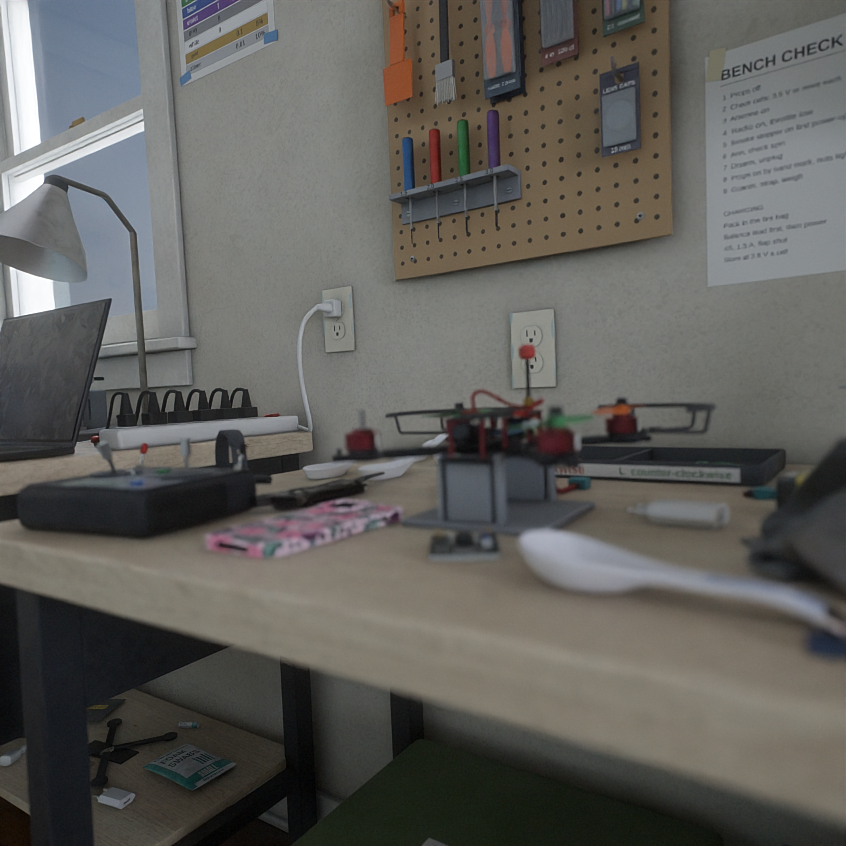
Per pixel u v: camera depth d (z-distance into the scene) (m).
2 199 1.993
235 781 1.184
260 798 1.162
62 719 0.624
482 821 0.852
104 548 0.498
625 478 0.712
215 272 1.379
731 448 0.790
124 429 0.957
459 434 0.487
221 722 1.398
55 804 0.620
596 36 0.878
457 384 1.062
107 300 0.947
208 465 1.045
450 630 0.300
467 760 0.990
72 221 1.168
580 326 0.939
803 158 0.774
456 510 0.503
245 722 1.421
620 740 0.257
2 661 0.863
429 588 0.360
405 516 0.568
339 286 1.189
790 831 0.832
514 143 0.954
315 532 0.473
